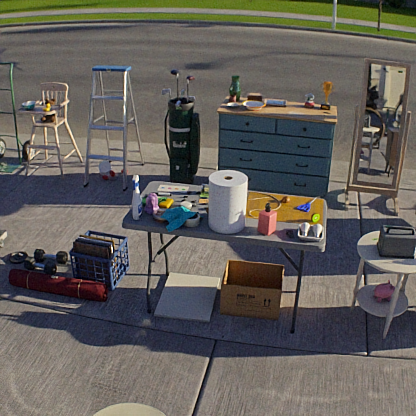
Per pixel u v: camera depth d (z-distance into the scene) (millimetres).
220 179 2966
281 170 4849
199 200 3389
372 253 3141
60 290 3560
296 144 4705
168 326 3380
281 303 3618
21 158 5879
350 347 3194
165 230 3081
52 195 5038
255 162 4866
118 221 4610
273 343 3246
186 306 3542
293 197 3451
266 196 3457
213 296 3649
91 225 4535
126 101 4998
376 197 5119
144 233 4438
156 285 3785
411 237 3025
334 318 3463
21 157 5906
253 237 2997
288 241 2962
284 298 3670
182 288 3725
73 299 3593
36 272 3652
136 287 3755
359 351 3156
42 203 4883
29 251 4124
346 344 3221
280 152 4791
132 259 4080
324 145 4653
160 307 3524
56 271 3870
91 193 5091
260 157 4834
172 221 3104
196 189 3536
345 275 3920
